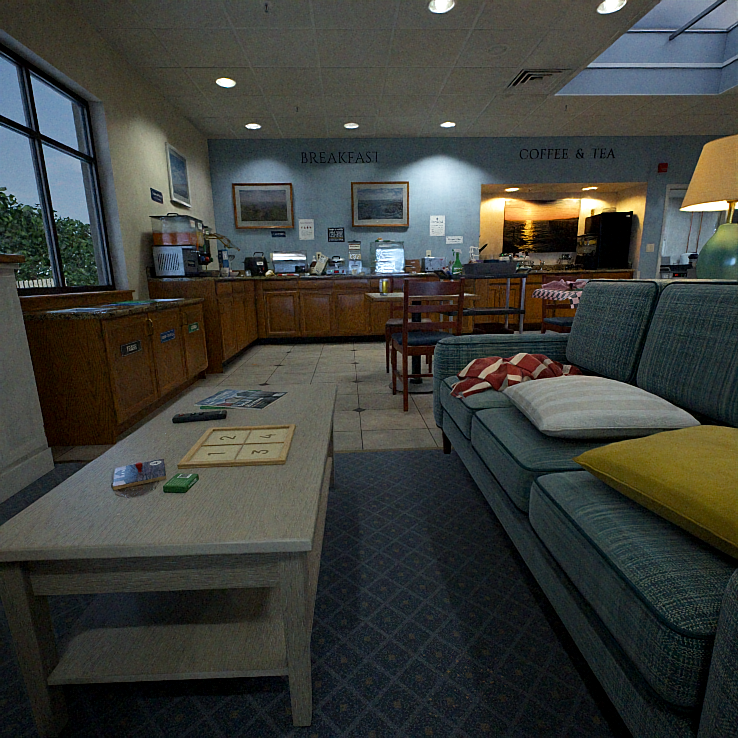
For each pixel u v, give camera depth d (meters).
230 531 0.771
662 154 6.057
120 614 0.984
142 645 0.900
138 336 2.630
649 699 0.651
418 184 5.996
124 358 2.459
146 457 1.100
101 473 1.014
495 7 3.023
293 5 2.954
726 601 0.485
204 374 3.903
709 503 0.666
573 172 6.055
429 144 5.890
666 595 0.616
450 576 1.292
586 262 6.508
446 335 2.929
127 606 1.008
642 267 6.392
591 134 5.877
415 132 5.646
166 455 1.110
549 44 3.529
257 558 0.792
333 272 5.686
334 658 1.023
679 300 1.314
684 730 0.590
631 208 6.498
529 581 1.264
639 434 1.090
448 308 2.707
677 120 5.394
